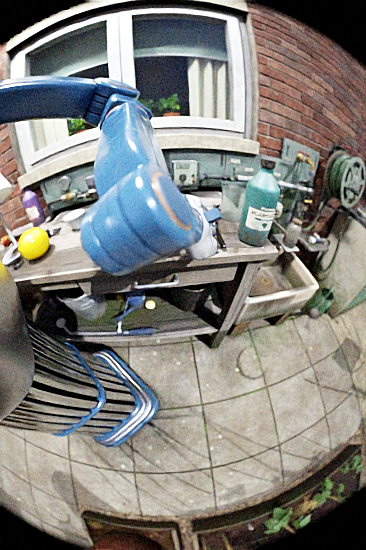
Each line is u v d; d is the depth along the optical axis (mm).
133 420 563
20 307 231
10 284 228
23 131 373
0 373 97
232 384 836
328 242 949
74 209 735
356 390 484
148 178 81
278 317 1021
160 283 449
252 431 590
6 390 99
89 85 107
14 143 386
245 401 742
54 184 614
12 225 716
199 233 151
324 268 1116
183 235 98
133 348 1053
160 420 709
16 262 428
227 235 455
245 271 481
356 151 405
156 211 80
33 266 413
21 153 468
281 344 971
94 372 490
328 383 650
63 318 839
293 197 778
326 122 356
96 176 122
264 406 691
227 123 539
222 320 744
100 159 120
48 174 552
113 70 283
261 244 407
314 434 421
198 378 892
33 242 379
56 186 625
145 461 508
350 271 798
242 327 977
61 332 821
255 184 308
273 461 391
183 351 1027
